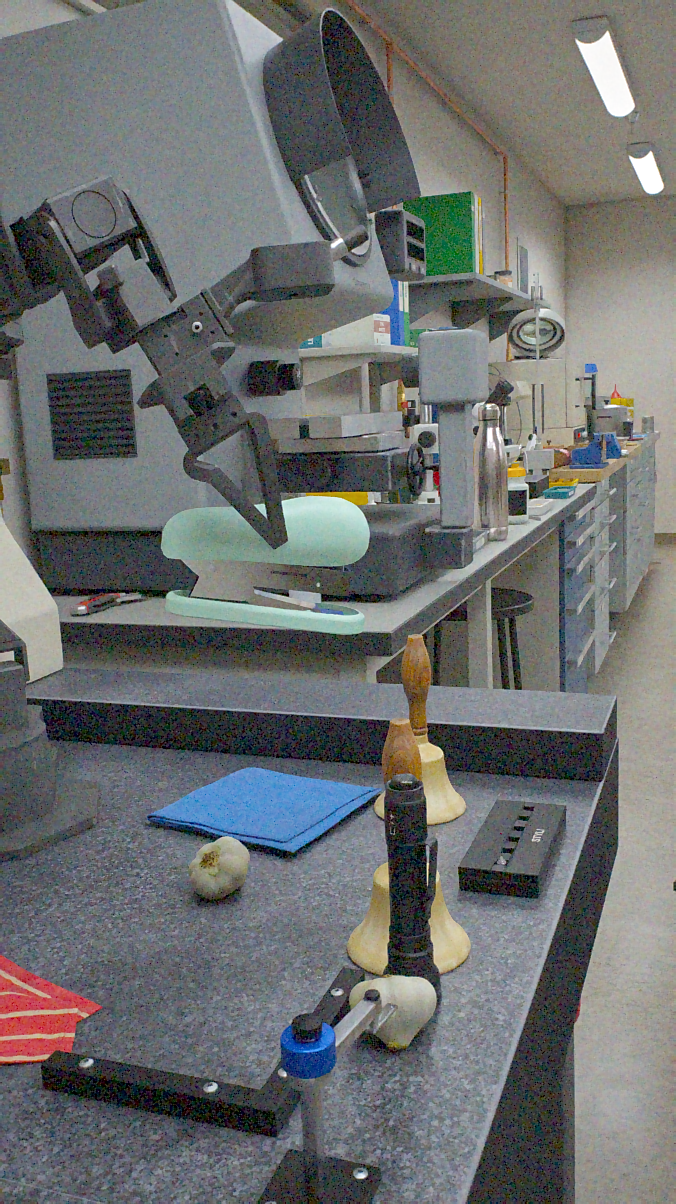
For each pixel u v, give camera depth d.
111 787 1.046
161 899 0.802
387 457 1.782
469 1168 0.509
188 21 1.614
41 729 0.966
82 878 0.844
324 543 0.633
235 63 1.603
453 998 0.652
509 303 5.074
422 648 0.923
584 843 0.876
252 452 0.664
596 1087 1.838
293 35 1.676
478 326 5.320
